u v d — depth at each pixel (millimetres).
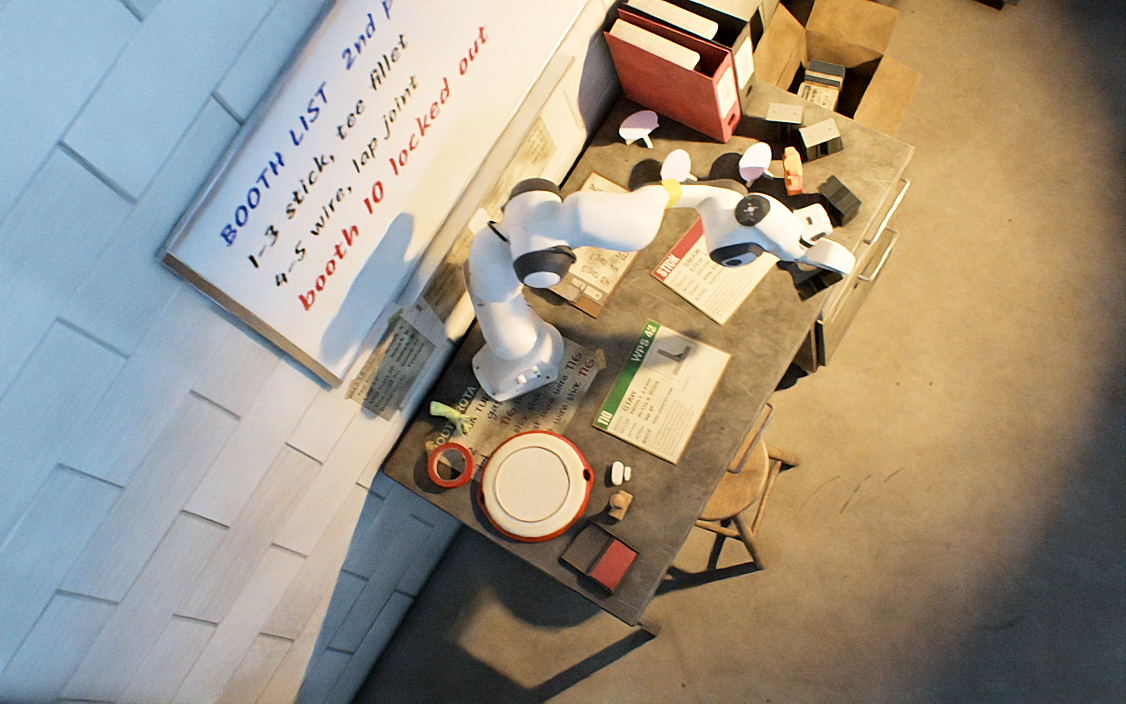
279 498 2742
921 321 3681
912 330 3679
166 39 1807
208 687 2879
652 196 2479
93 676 2443
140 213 1934
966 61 3880
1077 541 3424
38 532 2090
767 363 2957
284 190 2201
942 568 3476
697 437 2941
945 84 3873
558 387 3046
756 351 2970
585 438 2997
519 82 2747
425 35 2347
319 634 3271
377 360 2817
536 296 3126
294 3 2008
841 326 3469
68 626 2292
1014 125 3791
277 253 2273
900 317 3698
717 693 3506
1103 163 3702
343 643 3439
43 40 1623
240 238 2159
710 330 3008
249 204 2134
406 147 2477
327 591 3186
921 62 3910
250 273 2232
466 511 3007
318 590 3137
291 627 3105
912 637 3442
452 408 3070
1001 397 3573
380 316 2706
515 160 2930
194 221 2025
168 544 2447
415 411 3124
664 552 2882
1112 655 3326
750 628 3537
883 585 3496
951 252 3721
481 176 2771
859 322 3719
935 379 3626
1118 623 3345
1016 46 3860
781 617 3528
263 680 3113
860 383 3667
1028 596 3410
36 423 1958
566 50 2893
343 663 3507
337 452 2870
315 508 2910
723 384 2964
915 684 3406
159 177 1932
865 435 3622
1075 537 3428
